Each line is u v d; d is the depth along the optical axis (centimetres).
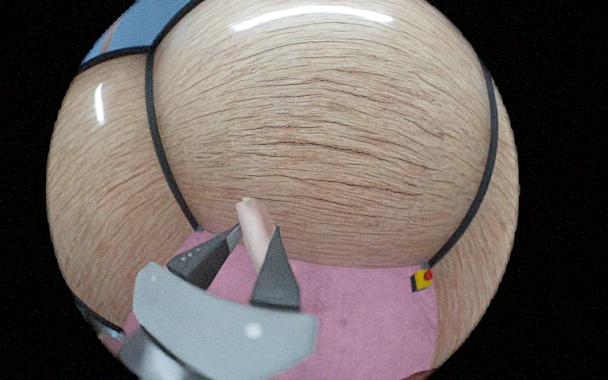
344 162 18.9
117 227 16.4
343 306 24.0
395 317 14.2
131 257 19.5
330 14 5.5
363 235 25.5
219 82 16.9
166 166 35.9
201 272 6.7
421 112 9.4
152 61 12.5
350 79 11.9
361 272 32.1
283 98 16.5
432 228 17.1
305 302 27.3
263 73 14.8
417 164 13.7
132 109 16.6
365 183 19.4
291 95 15.9
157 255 31.6
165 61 13.8
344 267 35.1
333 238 28.9
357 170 18.8
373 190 19.4
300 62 12.5
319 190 23.2
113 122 10.9
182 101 20.8
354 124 15.3
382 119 13.2
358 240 26.8
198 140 25.8
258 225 12.4
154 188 32.9
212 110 20.6
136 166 24.5
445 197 12.6
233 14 7.0
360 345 11.4
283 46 11.4
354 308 22.5
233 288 31.6
